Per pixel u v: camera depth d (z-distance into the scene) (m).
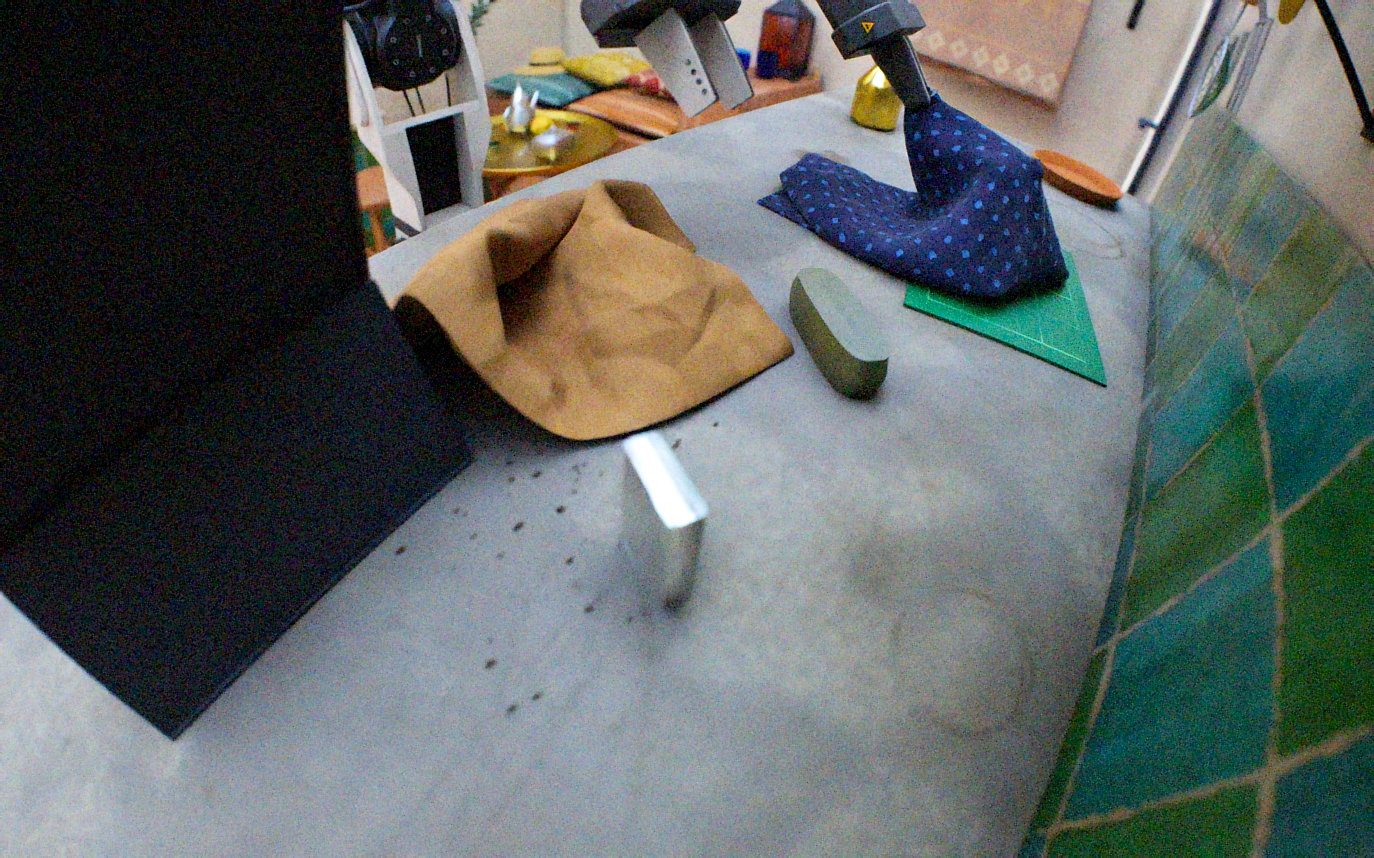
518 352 0.313
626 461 0.213
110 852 0.141
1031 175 0.376
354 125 1.640
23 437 0.120
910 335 0.384
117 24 0.082
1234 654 0.128
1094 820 0.144
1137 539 0.252
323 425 0.223
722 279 0.339
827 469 0.299
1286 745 0.086
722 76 0.316
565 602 0.241
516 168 1.615
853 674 0.226
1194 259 0.368
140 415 0.163
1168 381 0.320
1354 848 0.051
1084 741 0.186
